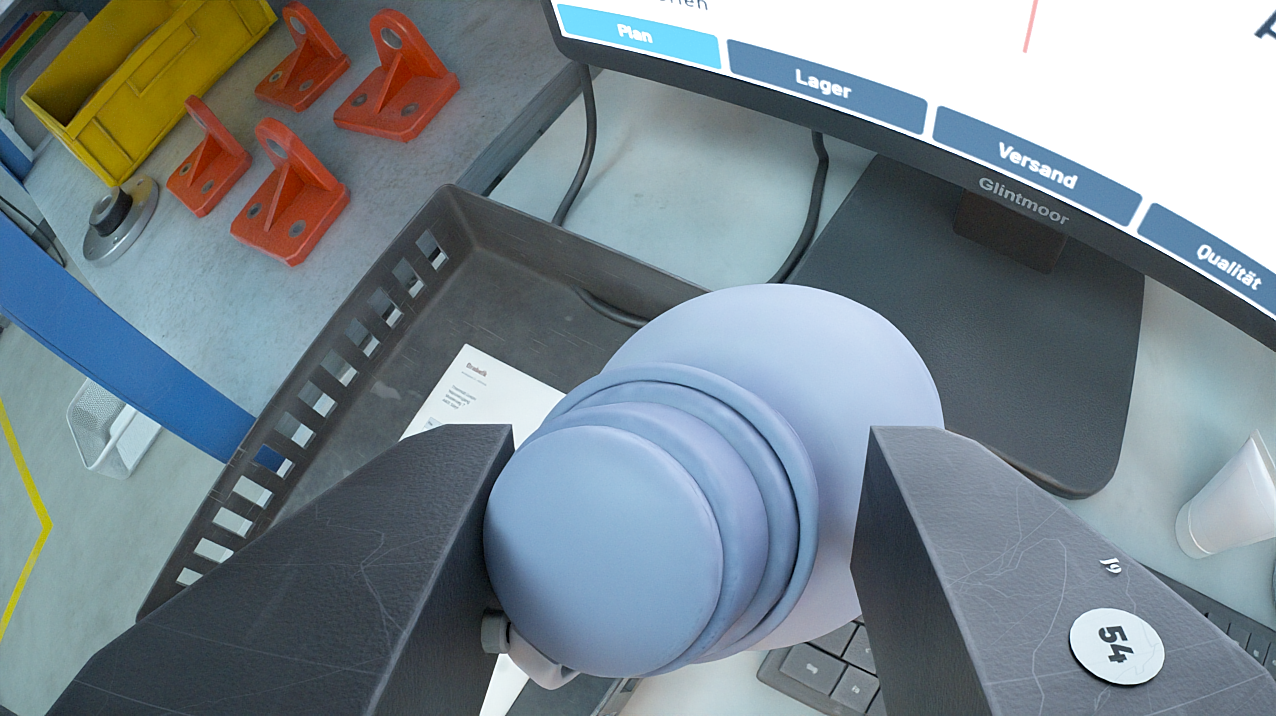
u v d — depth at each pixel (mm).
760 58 302
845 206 414
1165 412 326
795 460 86
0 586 1478
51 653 1336
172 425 365
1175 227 221
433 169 523
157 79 619
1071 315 351
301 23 612
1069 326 348
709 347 112
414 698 59
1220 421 313
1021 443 326
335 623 60
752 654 322
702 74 336
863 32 254
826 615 109
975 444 89
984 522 71
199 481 1496
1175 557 288
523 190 491
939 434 92
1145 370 340
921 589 68
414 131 540
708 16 296
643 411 81
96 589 1407
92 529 1499
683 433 78
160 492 1506
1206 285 230
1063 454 317
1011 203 281
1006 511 73
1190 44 157
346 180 541
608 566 73
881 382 113
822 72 287
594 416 81
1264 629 232
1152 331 350
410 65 561
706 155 475
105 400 1630
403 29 517
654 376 92
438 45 611
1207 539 263
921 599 68
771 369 106
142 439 1597
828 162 445
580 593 75
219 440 404
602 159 491
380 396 428
